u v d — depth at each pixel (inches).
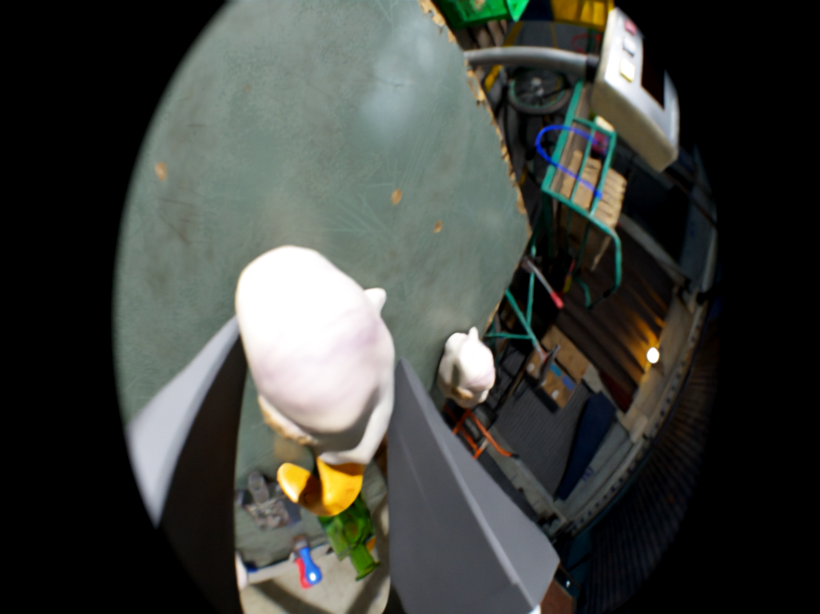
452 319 6.65
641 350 63.47
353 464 4.38
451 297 5.93
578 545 53.97
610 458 69.29
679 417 26.21
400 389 2.76
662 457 28.30
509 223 6.33
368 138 2.31
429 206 3.71
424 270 4.54
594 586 23.60
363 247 3.20
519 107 32.60
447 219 4.22
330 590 22.54
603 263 82.84
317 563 25.71
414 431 2.31
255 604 10.73
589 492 77.70
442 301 5.69
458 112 2.93
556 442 104.95
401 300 4.49
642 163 62.49
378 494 12.81
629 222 69.50
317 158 2.01
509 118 42.46
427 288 4.93
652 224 92.66
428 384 7.96
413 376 2.69
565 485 85.85
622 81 2.99
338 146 2.11
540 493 99.89
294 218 2.18
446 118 2.87
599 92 4.39
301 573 7.35
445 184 3.68
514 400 130.67
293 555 7.77
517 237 7.38
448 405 134.61
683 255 39.90
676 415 29.07
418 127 2.68
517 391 129.89
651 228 94.47
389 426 2.81
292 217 2.15
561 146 25.26
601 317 84.43
